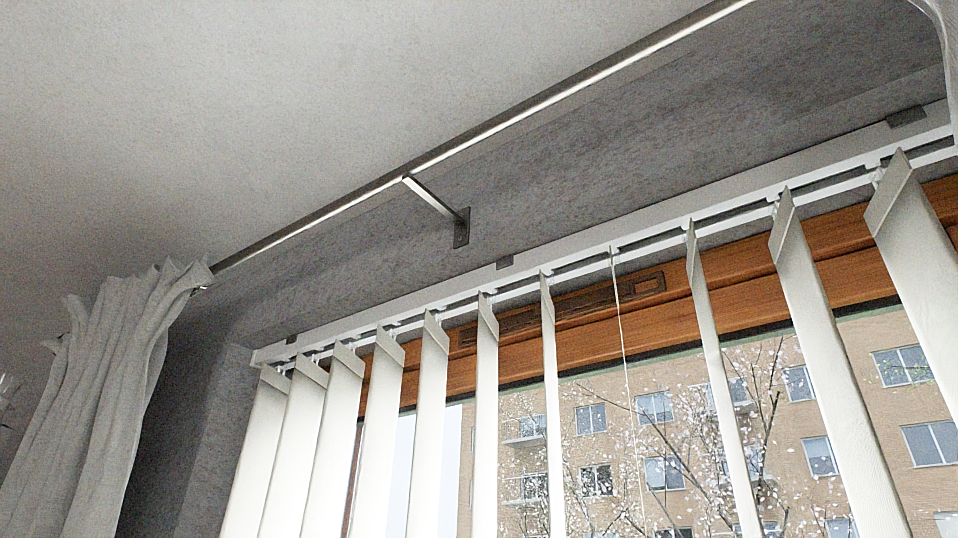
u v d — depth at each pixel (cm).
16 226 85.8
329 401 70.4
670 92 55.8
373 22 54.7
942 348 39.6
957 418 38.8
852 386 37.5
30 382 140.8
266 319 83.5
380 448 66.2
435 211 70.4
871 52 44.7
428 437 61.6
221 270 76.8
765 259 57.5
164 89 62.4
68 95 63.4
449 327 81.0
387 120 65.5
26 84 62.2
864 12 46.8
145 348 71.9
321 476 66.5
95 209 81.6
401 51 57.4
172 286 74.2
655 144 53.8
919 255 41.1
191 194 78.1
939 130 43.0
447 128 66.4
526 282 66.7
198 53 58.2
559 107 63.3
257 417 79.0
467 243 63.4
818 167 47.1
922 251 40.6
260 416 79.7
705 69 54.4
